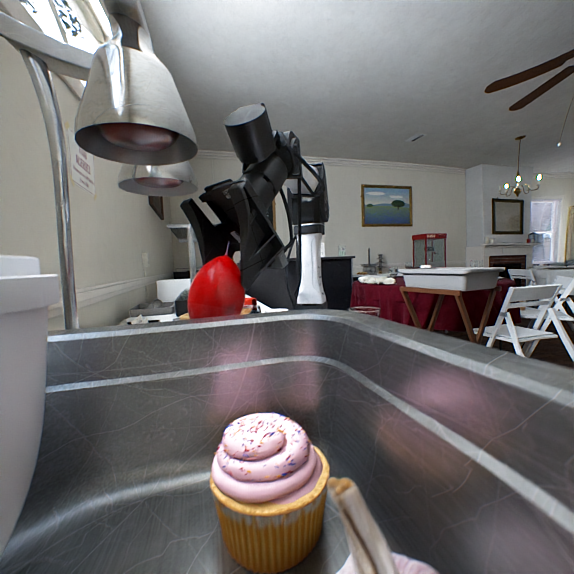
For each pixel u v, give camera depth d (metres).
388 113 4.178
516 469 0.097
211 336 0.211
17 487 0.128
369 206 6.295
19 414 0.119
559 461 0.087
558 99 4.207
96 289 1.245
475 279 1.767
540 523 0.091
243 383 0.214
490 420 0.103
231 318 0.224
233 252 0.454
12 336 0.112
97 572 0.145
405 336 0.153
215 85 3.363
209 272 0.355
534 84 3.755
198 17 2.442
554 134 5.264
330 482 0.099
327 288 3.932
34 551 0.162
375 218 6.350
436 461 0.122
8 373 0.112
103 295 1.350
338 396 0.204
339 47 2.817
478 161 6.339
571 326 2.881
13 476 0.124
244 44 2.730
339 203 6.122
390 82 3.415
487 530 0.103
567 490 0.088
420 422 0.133
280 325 0.225
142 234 2.486
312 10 2.411
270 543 0.131
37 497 0.176
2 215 0.694
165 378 0.200
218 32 2.581
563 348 3.146
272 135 0.432
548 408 0.087
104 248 1.440
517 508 0.095
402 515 0.136
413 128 4.681
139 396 0.195
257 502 0.130
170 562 0.141
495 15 2.742
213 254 0.419
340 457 0.193
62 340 0.184
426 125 4.573
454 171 6.830
